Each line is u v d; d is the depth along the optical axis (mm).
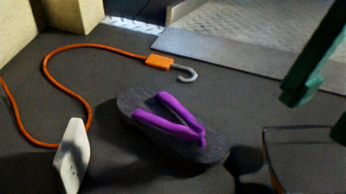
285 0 1203
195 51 948
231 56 912
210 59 919
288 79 605
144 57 967
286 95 605
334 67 828
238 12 1118
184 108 772
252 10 1130
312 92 605
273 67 863
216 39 962
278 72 850
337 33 531
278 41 936
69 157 701
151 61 951
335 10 523
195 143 743
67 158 696
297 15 1087
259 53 900
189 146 742
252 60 890
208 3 1194
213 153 716
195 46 960
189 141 749
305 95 592
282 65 861
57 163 690
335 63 835
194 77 888
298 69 588
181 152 736
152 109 817
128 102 844
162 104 821
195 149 734
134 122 806
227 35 974
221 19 1072
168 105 793
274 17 1077
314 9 1127
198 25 1037
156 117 769
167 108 811
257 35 970
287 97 605
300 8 1137
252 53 905
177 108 774
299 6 1152
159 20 2053
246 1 1203
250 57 897
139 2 2201
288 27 1012
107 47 1024
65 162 691
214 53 930
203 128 727
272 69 859
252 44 925
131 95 857
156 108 816
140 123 798
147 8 2147
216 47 943
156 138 770
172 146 749
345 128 557
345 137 556
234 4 1180
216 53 929
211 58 921
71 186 727
